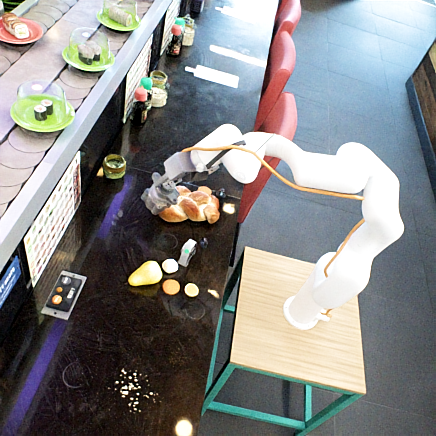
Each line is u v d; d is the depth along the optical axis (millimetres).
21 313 1090
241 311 1422
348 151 1033
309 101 3527
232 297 2126
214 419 1731
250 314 1423
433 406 2005
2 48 1249
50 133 1072
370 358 2091
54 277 1176
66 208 1231
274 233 2476
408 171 3216
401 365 2107
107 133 1493
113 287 1199
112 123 1523
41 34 1291
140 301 1192
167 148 1632
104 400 1004
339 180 996
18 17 1320
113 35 1445
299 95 3552
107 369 1051
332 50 4272
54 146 1041
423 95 3739
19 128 1057
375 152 3276
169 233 1371
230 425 1731
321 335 1437
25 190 934
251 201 1858
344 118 3488
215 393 1511
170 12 1965
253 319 1414
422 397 2021
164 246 1333
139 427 985
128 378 1050
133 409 1007
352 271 1100
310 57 4054
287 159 1100
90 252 1255
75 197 1289
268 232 2470
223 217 1472
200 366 1113
